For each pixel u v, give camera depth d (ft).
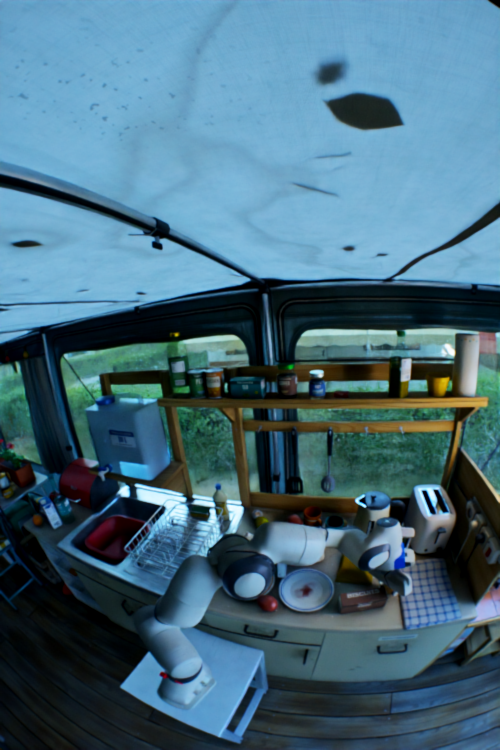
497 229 0.813
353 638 2.105
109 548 4.017
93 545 3.769
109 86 0.291
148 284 2.557
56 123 0.355
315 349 19.249
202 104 0.419
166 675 1.695
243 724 1.943
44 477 6.174
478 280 2.349
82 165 0.593
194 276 2.715
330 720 1.971
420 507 2.876
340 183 0.804
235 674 1.969
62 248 1.191
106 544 4.069
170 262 2.001
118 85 0.297
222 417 13.267
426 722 1.237
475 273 1.987
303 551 1.894
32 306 2.125
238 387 3.414
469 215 0.795
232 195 0.985
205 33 0.192
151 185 0.826
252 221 1.321
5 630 3.015
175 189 0.887
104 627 4.023
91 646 3.453
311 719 2.070
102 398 4.070
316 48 0.222
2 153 0.371
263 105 0.429
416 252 1.603
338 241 1.609
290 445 4.180
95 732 1.454
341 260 2.110
